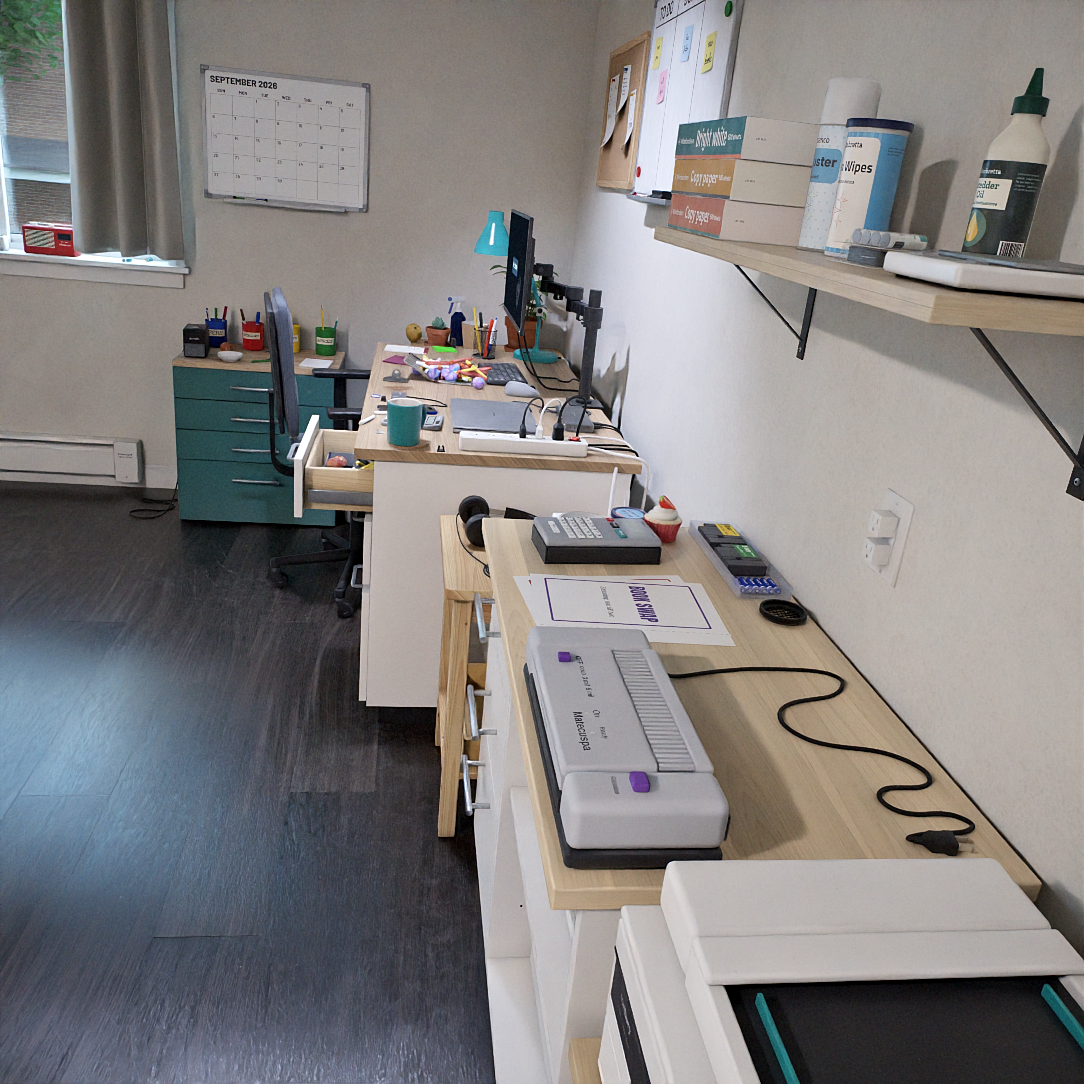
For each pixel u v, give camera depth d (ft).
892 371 4.104
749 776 3.358
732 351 6.140
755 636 4.443
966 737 3.461
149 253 11.448
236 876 6.106
